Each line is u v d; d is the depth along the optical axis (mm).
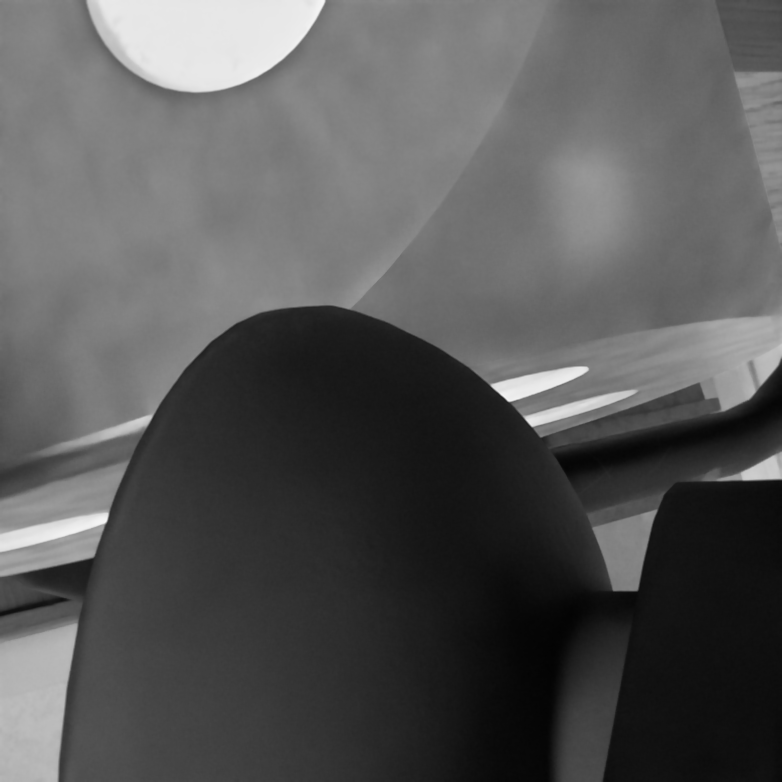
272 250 81
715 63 85
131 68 84
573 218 83
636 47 81
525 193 80
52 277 85
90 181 84
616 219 84
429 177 79
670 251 88
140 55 85
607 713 52
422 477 52
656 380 130
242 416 51
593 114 81
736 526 51
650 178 85
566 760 52
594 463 415
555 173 81
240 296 81
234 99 82
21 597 1420
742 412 467
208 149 82
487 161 78
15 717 1826
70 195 85
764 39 336
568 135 80
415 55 79
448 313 82
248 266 81
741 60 348
